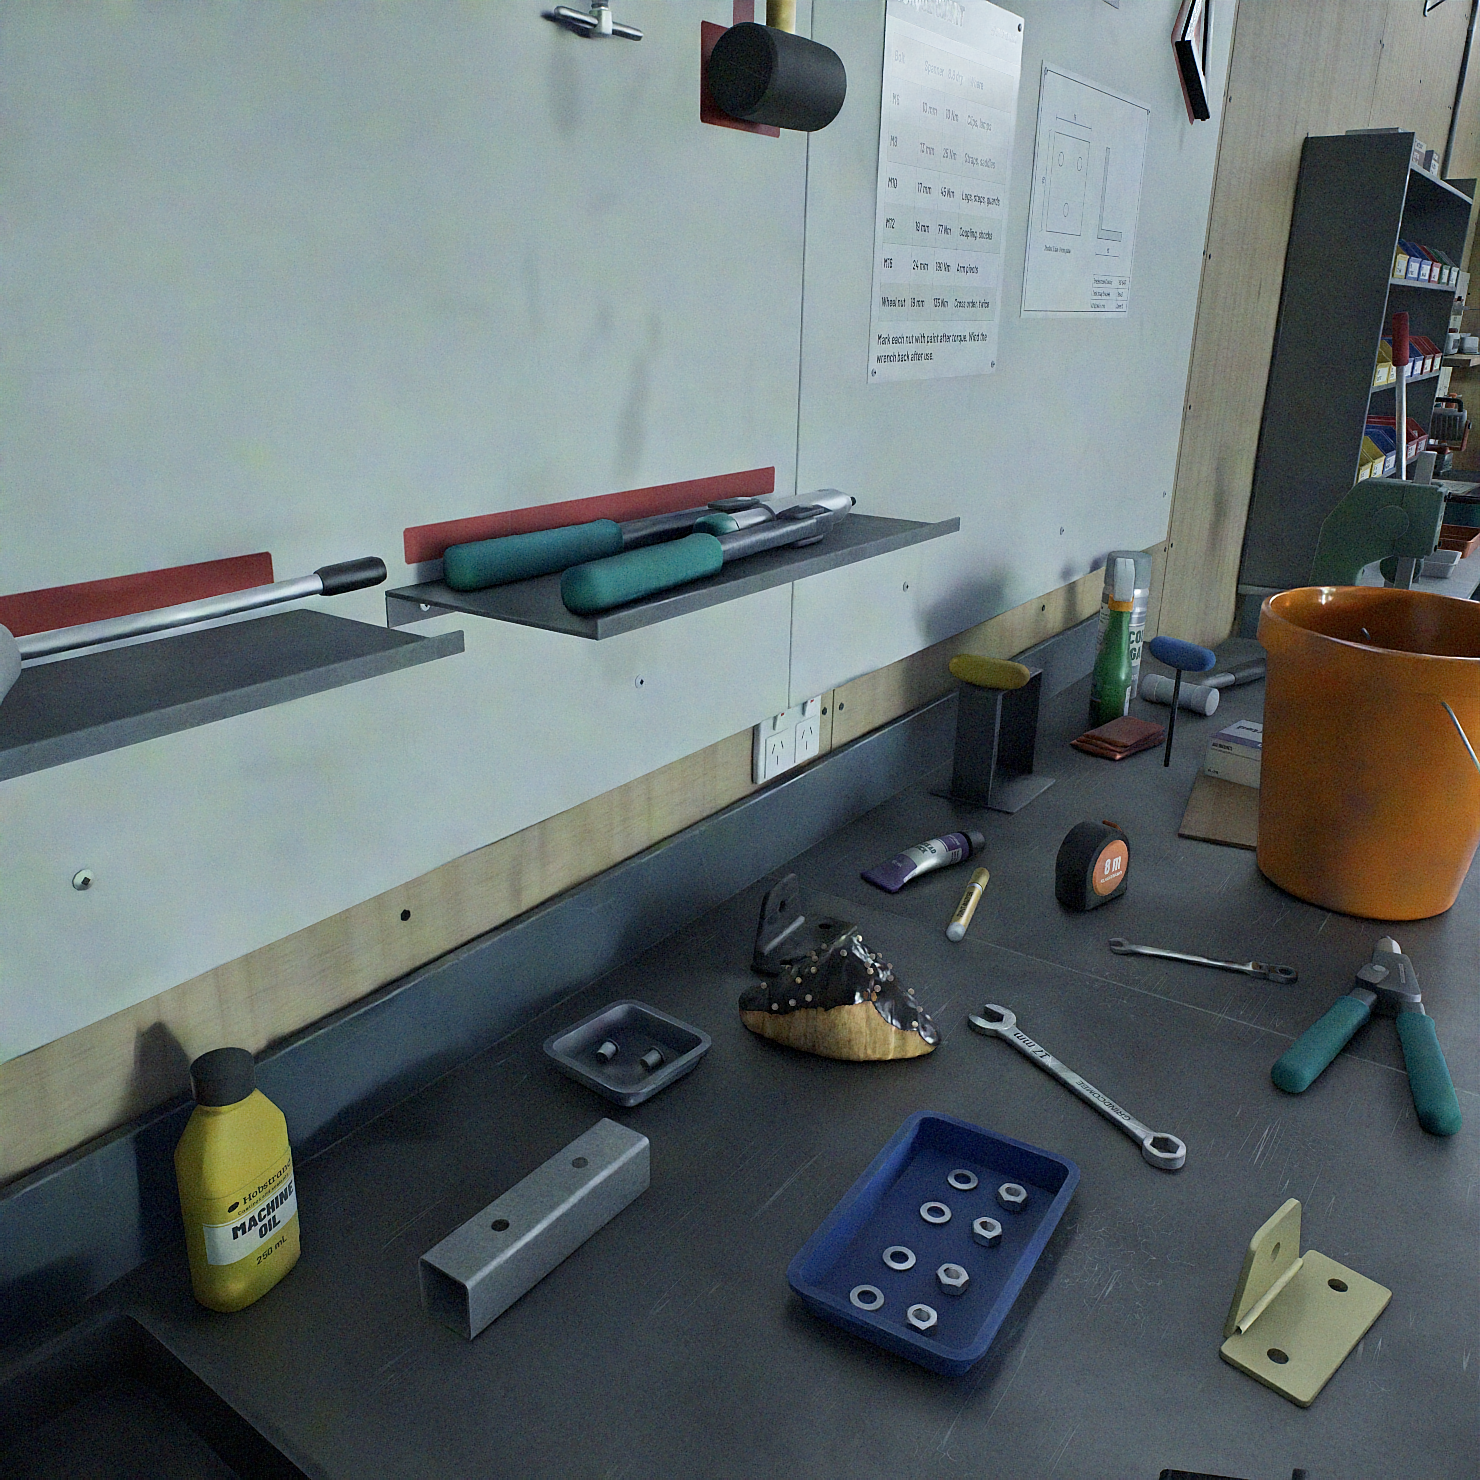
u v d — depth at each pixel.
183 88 0.621
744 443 1.075
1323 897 1.235
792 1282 0.725
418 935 0.924
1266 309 2.552
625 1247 0.784
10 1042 0.645
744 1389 0.684
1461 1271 0.778
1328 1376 0.694
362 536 0.764
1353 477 2.626
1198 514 2.437
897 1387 0.687
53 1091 0.711
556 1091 0.936
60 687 0.584
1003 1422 0.667
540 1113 0.911
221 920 0.736
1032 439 1.591
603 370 0.912
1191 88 1.787
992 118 1.327
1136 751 1.668
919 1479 0.634
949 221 1.294
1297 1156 0.881
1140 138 1.687
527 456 0.866
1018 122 1.382
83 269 0.599
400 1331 0.717
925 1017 0.985
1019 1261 0.744
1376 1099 0.947
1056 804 1.493
